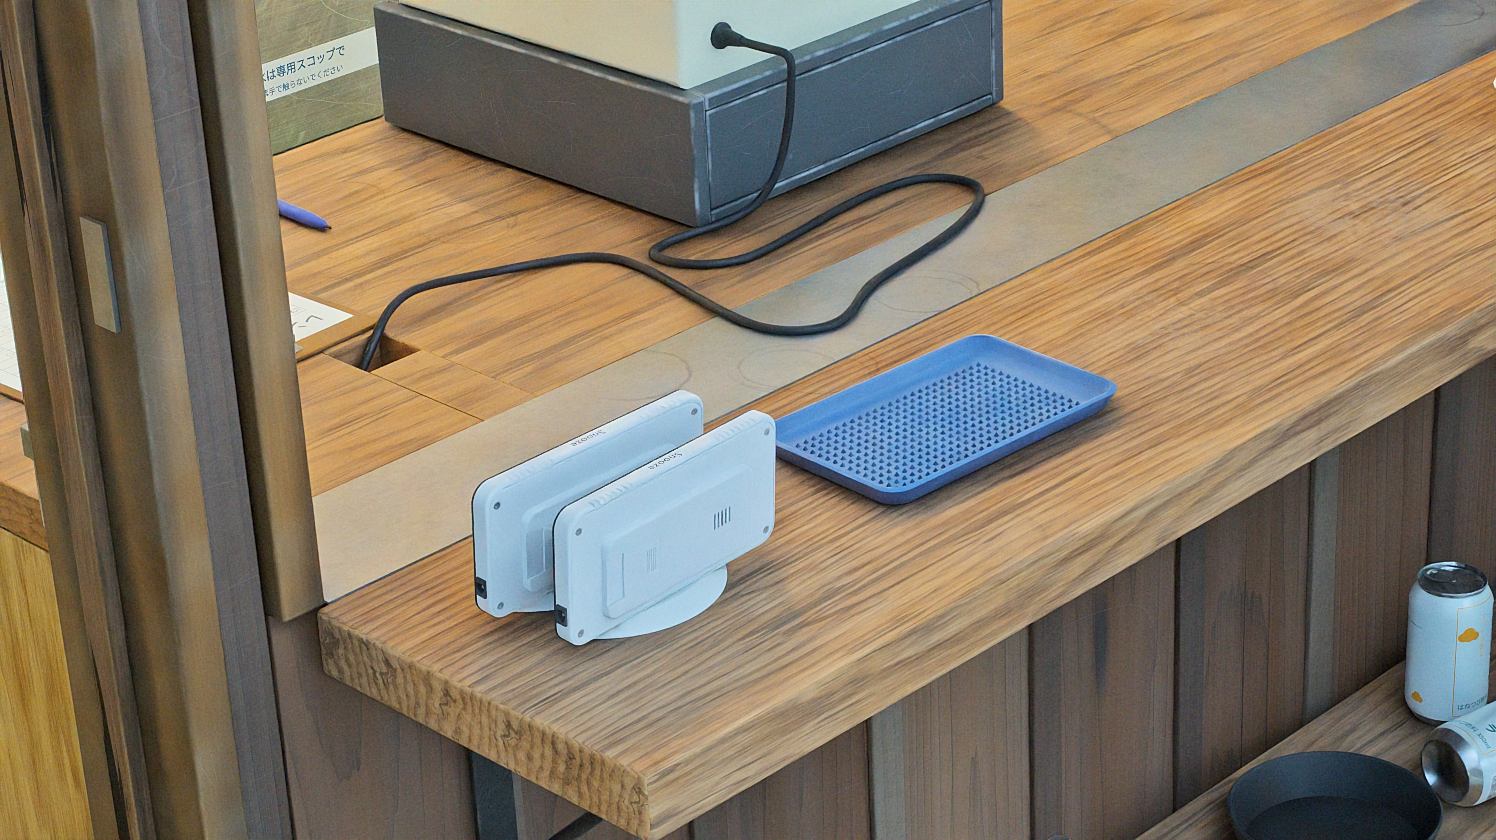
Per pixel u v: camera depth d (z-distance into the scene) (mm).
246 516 1768
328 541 1881
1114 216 2271
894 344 2093
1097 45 2601
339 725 1872
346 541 1880
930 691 2276
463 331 2148
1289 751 2570
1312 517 2572
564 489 1773
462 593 1817
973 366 2048
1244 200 2287
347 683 1810
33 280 1697
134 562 1748
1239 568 2523
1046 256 2212
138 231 1650
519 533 1758
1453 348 2092
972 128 2445
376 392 2068
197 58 1665
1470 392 2705
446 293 2207
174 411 1699
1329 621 2632
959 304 2150
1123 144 2395
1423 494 2696
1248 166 2347
